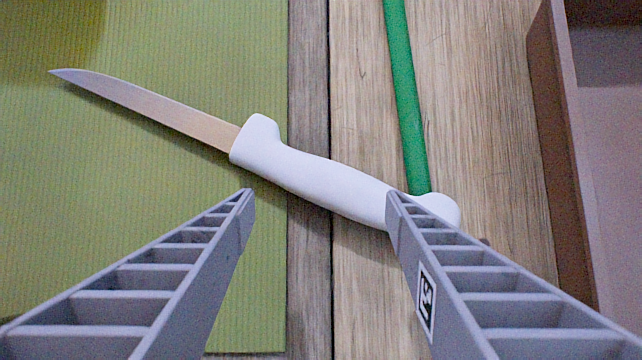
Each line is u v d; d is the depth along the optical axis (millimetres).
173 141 223
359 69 231
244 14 235
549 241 213
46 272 212
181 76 229
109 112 226
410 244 122
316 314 209
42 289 210
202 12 236
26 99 228
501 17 235
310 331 207
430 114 226
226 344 204
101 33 235
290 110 228
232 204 143
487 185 219
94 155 222
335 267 213
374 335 206
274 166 200
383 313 208
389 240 215
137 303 83
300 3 239
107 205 217
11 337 71
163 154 222
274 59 230
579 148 170
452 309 82
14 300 210
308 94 229
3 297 210
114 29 235
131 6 237
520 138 223
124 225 215
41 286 211
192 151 222
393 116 226
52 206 218
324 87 230
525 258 212
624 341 71
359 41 234
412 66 224
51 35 235
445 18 236
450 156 222
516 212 216
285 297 208
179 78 229
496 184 219
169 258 108
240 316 206
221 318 206
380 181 201
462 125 225
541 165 220
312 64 232
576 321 81
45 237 215
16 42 235
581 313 79
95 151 223
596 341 71
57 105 228
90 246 214
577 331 73
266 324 206
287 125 226
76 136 224
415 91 222
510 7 236
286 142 222
